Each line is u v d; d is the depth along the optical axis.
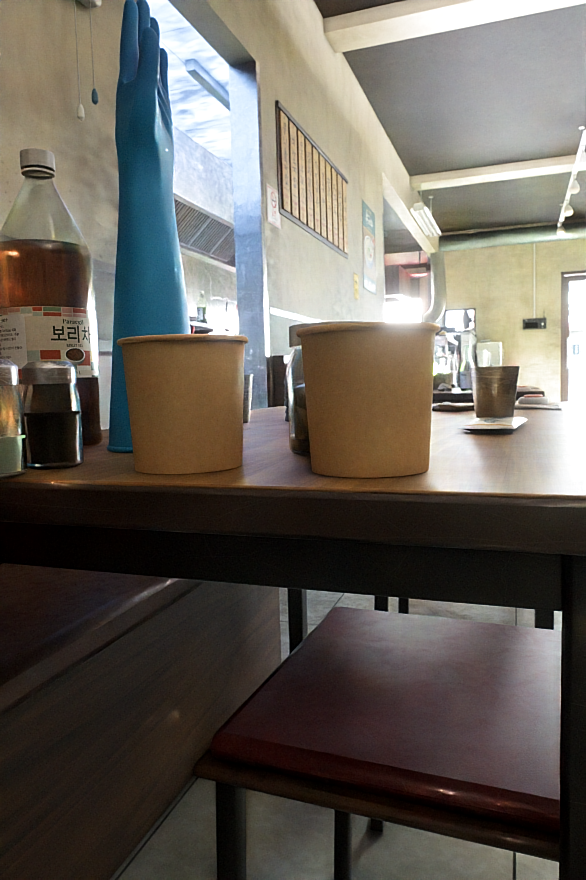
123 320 0.611
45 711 0.877
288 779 0.556
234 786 0.578
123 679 1.051
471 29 3.686
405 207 6.149
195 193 4.254
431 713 0.613
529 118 4.995
